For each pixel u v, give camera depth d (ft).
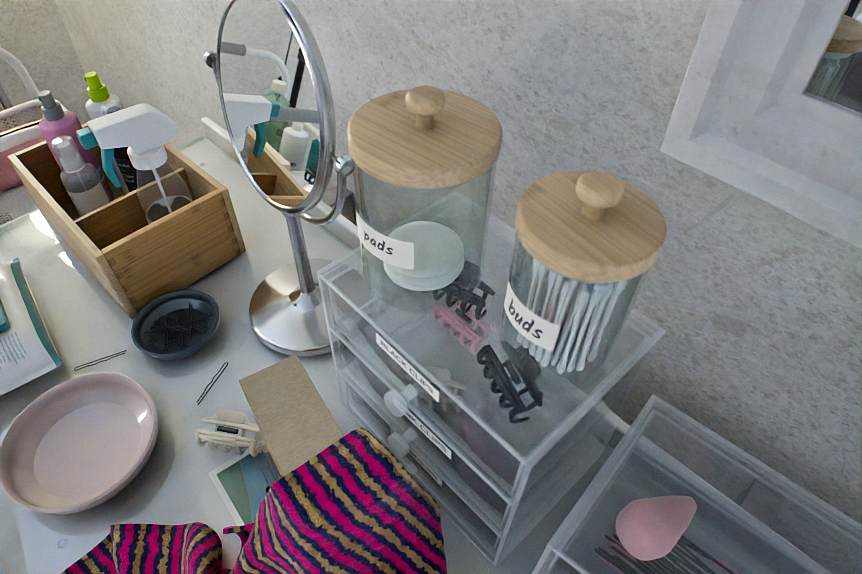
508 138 1.841
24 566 1.427
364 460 1.196
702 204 1.465
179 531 1.450
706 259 1.544
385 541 1.279
